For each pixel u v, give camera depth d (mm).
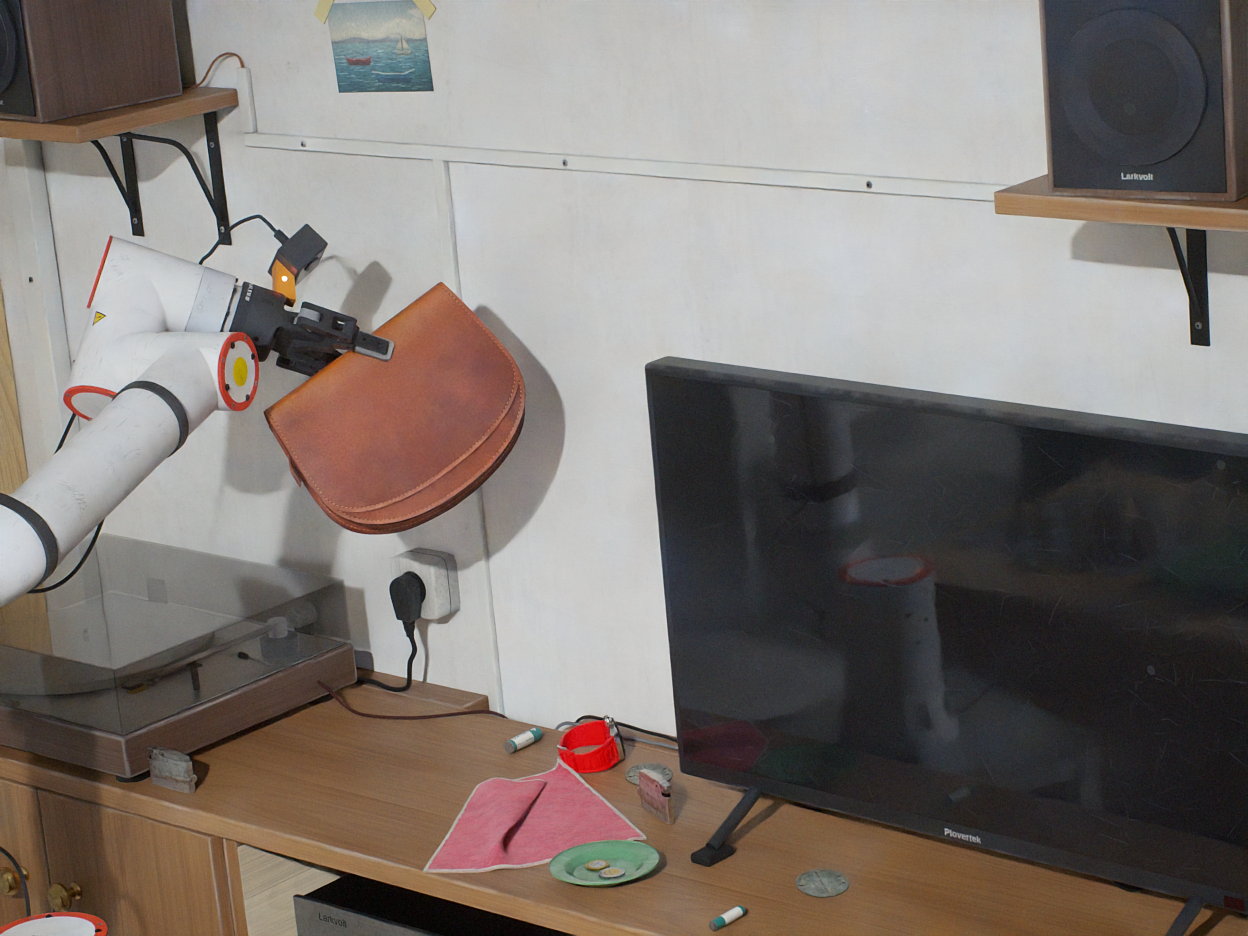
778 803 3376
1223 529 2807
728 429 3178
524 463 3642
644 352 3478
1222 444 2788
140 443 3146
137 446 3141
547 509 3637
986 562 2998
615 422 3533
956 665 3055
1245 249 2959
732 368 3183
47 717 3644
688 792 3427
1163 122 2708
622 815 3374
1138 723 2925
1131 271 3046
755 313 3362
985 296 3164
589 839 3320
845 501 3097
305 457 3390
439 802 3462
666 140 3380
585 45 3419
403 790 3505
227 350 3278
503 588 3717
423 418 3403
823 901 3124
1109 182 2750
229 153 3830
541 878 3238
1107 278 3065
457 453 3399
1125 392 3086
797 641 3188
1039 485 2932
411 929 3373
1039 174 3085
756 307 3359
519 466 3648
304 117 3730
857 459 3073
